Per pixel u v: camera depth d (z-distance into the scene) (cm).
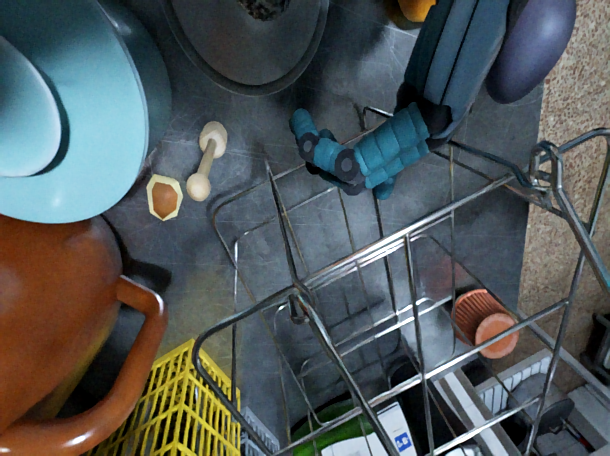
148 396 27.9
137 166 14.3
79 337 16.3
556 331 233.3
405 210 30.9
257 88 15.6
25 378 13.0
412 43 23.5
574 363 125.0
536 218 166.2
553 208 15.7
